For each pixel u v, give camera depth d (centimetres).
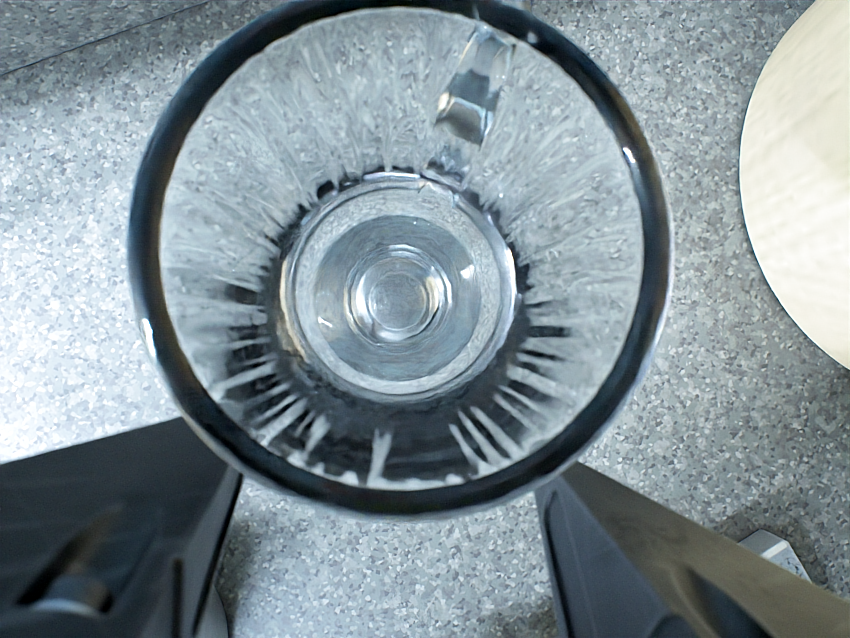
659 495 21.9
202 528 6.6
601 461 21.8
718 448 22.0
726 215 22.4
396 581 21.2
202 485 7.2
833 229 17.5
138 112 21.3
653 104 22.4
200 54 21.5
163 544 5.9
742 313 22.3
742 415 22.1
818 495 22.2
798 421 22.3
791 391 22.3
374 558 21.2
